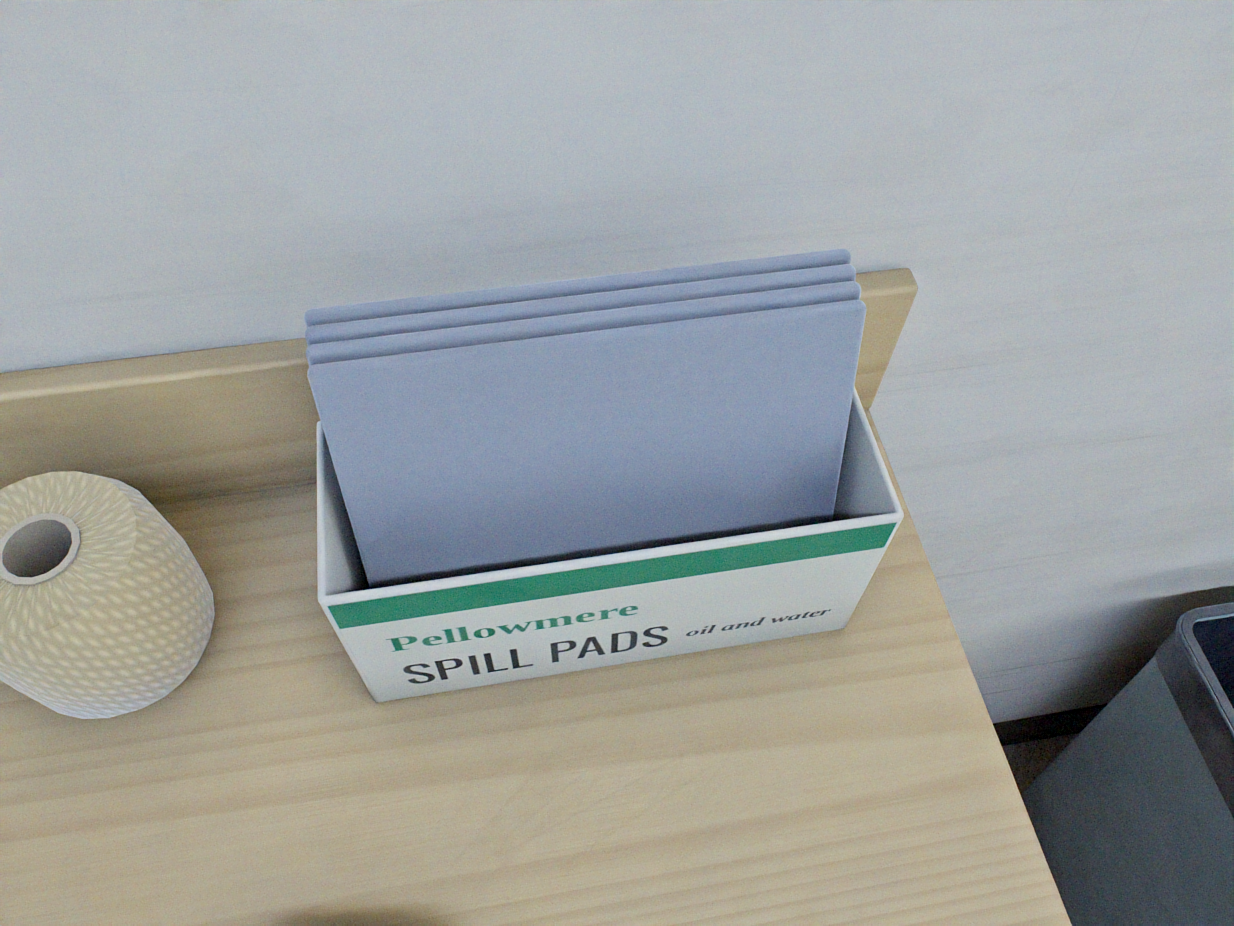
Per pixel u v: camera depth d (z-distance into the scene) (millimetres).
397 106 357
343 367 345
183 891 405
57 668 384
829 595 436
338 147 367
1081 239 488
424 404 360
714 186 416
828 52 370
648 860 415
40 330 418
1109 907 1066
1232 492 782
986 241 476
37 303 405
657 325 359
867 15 360
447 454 377
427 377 352
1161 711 907
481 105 363
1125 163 448
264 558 491
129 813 421
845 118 398
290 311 434
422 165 381
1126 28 385
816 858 417
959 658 469
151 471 481
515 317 358
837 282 373
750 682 460
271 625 471
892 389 571
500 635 410
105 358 438
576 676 460
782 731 447
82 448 457
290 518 504
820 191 429
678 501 415
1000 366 571
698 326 360
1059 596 914
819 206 437
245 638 467
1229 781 822
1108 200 467
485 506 398
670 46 356
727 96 379
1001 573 841
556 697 454
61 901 402
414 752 438
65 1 306
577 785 432
